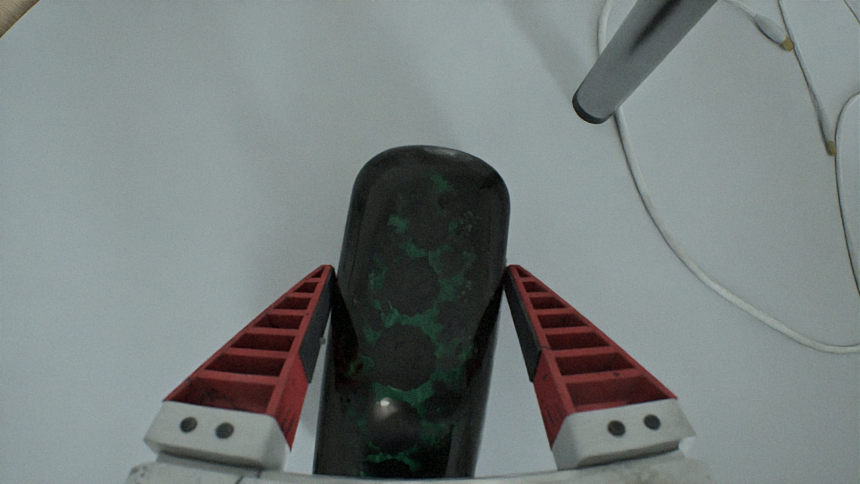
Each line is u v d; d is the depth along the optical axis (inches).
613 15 7.49
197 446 2.66
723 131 7.00
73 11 7.81
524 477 2.73
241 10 7.50
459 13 7.41
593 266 6.48
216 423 2.90
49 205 6.69
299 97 7.05
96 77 7.29
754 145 6.96
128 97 7.14
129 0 7.74
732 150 6.92
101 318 6.26
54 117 7.12
